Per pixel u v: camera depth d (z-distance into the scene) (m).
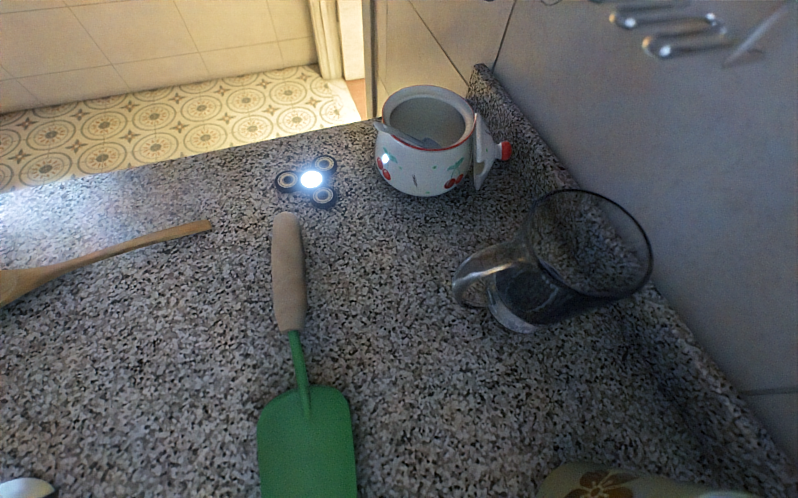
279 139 0.397
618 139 0.275
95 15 1.400
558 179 0.329
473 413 0.266
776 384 0.218
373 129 0.414
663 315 0.264
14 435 0.241
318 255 0.326
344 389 0.269
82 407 0.252
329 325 0.293
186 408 0.256
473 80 0.421
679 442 0.266
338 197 0.361
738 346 0.233
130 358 0.270
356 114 1.725
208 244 0.324
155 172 0.362
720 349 0.245
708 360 0.248
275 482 0.232
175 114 1.645
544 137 0.355
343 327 0.293
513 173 0.393
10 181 1.397
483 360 0.287
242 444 0.247
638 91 0.248
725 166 0.210
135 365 0.268
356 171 0.380
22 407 0.249
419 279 0.320
